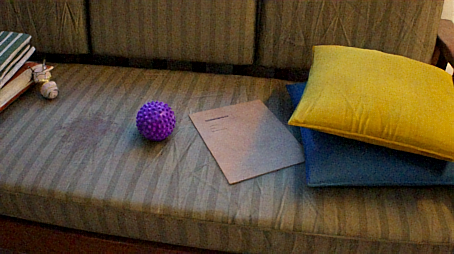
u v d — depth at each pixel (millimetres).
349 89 774
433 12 1049
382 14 1071
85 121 1003
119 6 1160
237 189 828
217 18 1141
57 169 859
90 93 1122
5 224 899
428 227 754
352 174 771
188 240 828
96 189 823
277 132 981
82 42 1241
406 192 828
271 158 901
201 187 829
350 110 743
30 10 1199
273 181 845
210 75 1235
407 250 761
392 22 1076
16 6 1198
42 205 836
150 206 796
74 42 1238
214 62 1214
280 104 1095
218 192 821
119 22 1184
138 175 853
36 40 1246
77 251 913
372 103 742
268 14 1124
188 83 1181
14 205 852
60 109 1050
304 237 774
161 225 810
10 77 982
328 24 1103
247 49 1180
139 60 1572
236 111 1052
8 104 1020
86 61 1421
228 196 813
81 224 854
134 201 803
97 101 1085
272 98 1122
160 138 923
